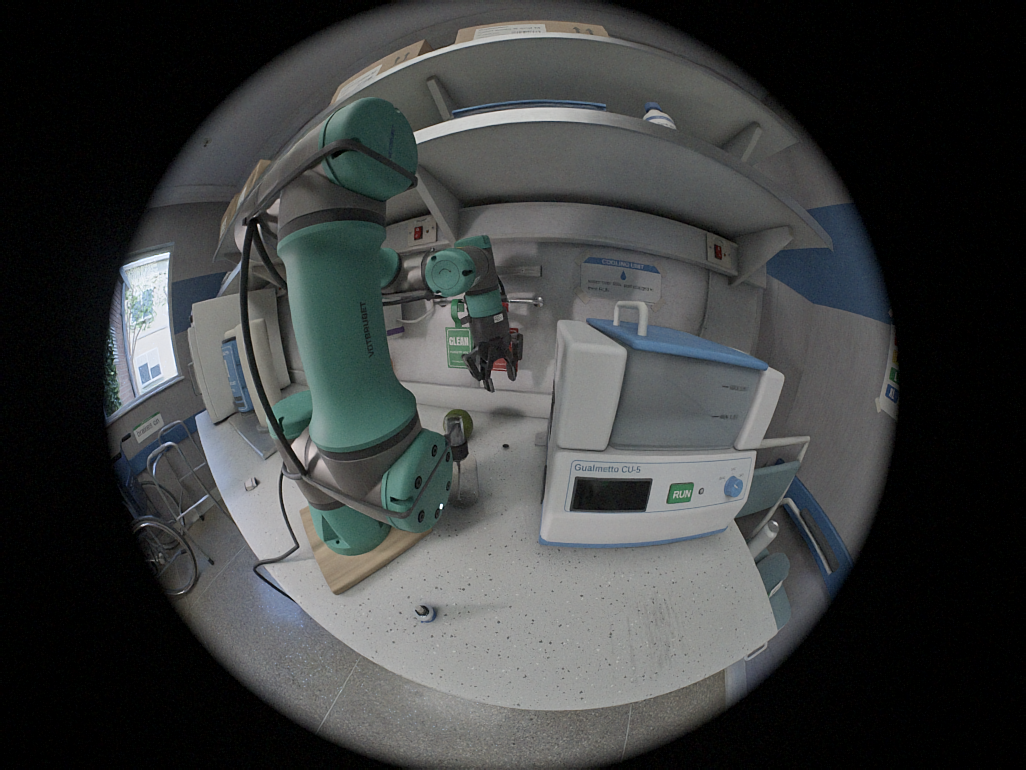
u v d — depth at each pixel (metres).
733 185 0.122
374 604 0.148
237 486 0.224
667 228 0.330
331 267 0.083
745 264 0.269
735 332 0.391
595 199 0.365
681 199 0.247
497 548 0.252
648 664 0.063
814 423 0.232
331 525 0.184
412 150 0.083
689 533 0.192
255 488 0.245
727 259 0.299
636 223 0.348
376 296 0.116
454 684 0.073
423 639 0.121
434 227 0.439
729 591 0.096
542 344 0.543
